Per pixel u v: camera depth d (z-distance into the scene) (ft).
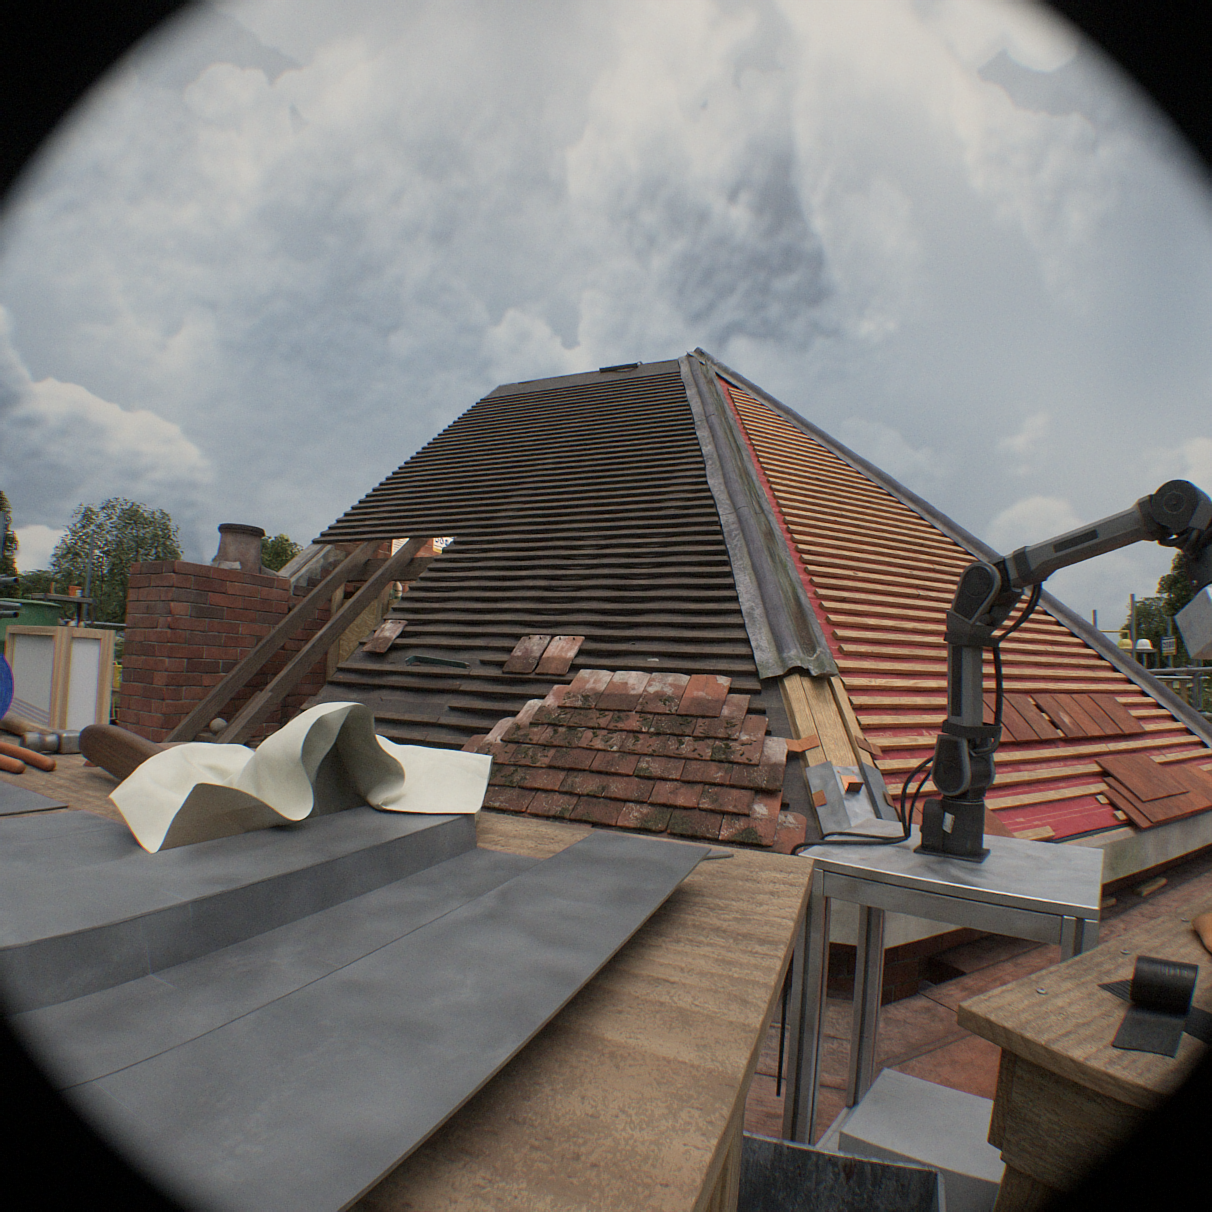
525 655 9.586
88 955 0.755
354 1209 0.480
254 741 10.373
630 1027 0.835
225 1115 0.464
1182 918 1.905
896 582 11.226
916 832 3.513
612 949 0.877
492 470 16.600
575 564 11.577
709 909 1.292
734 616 9.430
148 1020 0.712
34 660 4.611
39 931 0.723
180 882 0.985
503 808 7.159
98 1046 0.629
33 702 4.539
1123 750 9.232
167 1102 0.462
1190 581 2.245
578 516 13.066
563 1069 0.731
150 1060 0.517
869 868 2.841
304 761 1.493
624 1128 0.627
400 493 16.661
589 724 7.928
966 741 3.001
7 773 1.958
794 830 6.231
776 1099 4.349
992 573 2.928
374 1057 0.583
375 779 1.715
